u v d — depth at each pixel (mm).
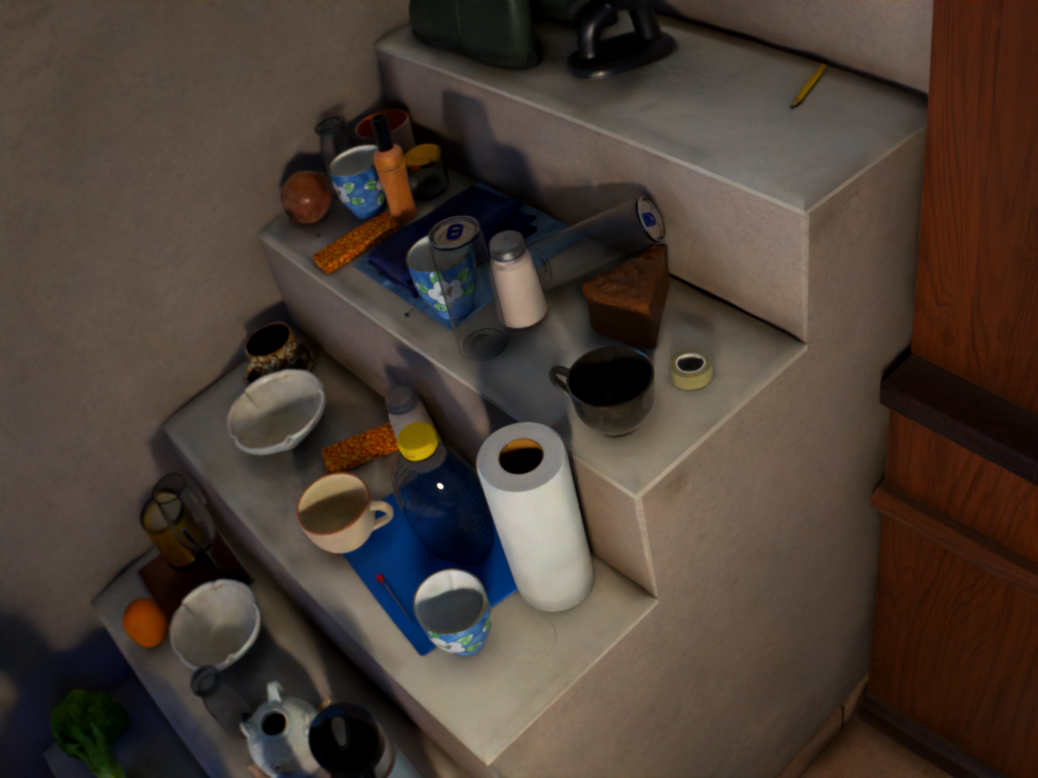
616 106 1145
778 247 1066
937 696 1748
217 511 1395
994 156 1056
